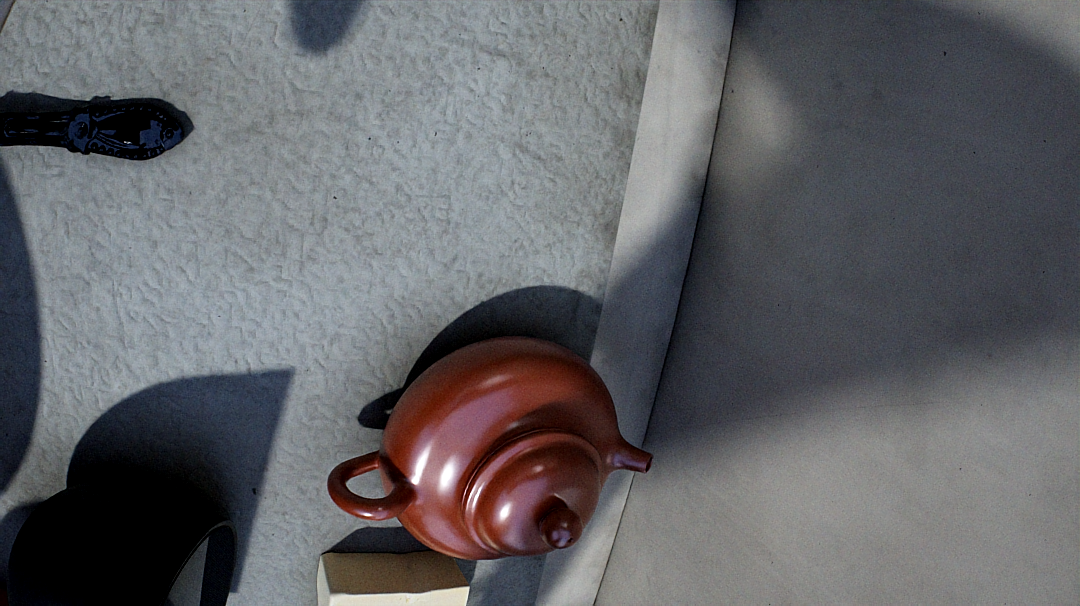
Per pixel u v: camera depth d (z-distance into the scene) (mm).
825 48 214
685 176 274
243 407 205
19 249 143
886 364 191
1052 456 127
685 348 292
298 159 190
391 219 213
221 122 172
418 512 207
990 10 144
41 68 130
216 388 197
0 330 144
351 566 238
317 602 247
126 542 134
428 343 236
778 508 231
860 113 201
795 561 218
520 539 197
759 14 246
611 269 269
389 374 231
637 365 296
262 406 209
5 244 139
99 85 145
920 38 173
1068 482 119
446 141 214
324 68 184
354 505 187
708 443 273
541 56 220
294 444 220
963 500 155
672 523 291
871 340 198
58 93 137
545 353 222
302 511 230
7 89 124
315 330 211
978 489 150
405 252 220
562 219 248
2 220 136
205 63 162
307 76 182
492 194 229
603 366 285
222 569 190
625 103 245
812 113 223
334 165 197
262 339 202
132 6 142
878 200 196
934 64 169
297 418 217
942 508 162
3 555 155
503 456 197
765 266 248
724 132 271
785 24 233
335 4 178
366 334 222
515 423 207
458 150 217
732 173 266
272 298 199
